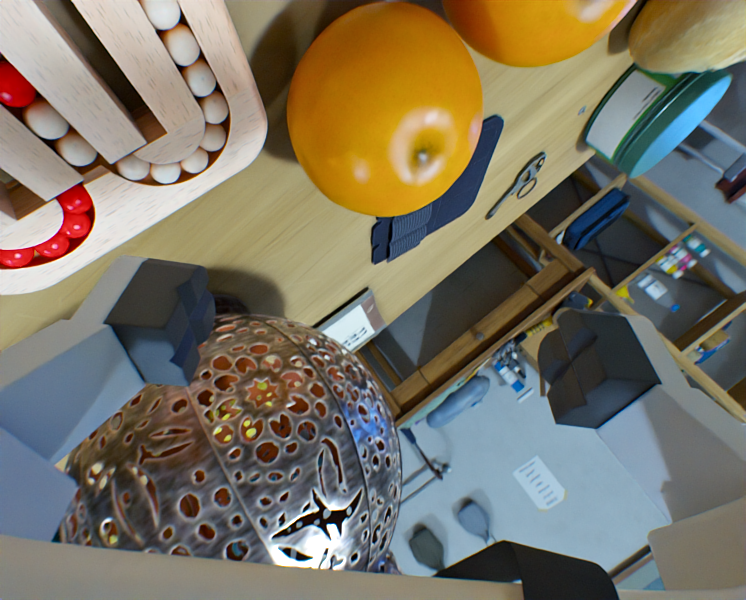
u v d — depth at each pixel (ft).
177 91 0.350
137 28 0.297
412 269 1.176
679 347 5.137
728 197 6.077
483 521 5.887
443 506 6.278
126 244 0.512
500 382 6.480
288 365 0.515
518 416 6.263
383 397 0.643
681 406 0.192
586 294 6.394
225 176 0.452
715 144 6.327
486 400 6.479
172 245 0.560
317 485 0.446
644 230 6.199
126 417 0.456
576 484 5.777
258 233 0.651
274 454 0.901
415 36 0.355
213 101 0.378
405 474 6.590
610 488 5.630
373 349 7.053
